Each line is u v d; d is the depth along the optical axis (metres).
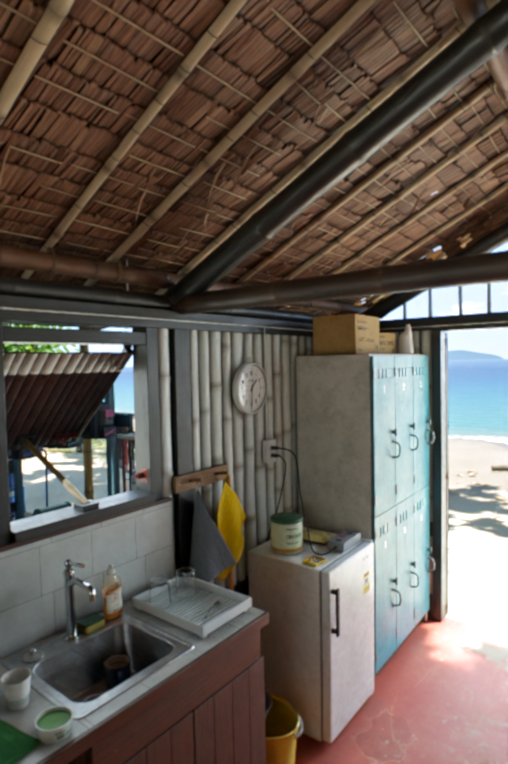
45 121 1.288
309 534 2.463
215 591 1.920
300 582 2.273
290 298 1.781
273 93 1.465
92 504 1.793
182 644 1.596
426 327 3.294
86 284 2.053
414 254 3.295
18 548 1.575
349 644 2.337
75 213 1.624
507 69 1.640
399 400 2.865
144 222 1.823
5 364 1.666
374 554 2.618
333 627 2.211
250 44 1.307
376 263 3.106
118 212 1.784
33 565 1.615
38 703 1.317
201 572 2.065
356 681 2.401
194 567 2.095
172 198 1.740
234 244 1.896
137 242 1.953
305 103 1.592
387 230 2.708
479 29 1.331
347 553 2.410
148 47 1.211
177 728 1.465
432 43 1.539
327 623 2.192
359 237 2.676
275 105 1.545
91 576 1.789
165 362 2.100
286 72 1.440
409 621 3.024
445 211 2.840
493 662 2.837
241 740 1.706
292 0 1.226
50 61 1.155
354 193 2.177
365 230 2.612
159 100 1.340
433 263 1.467
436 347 3.260
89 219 1.713
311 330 2.995
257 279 2.671
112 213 1.739
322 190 1.705
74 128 1.342
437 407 3.272
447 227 2.923
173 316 2.121
